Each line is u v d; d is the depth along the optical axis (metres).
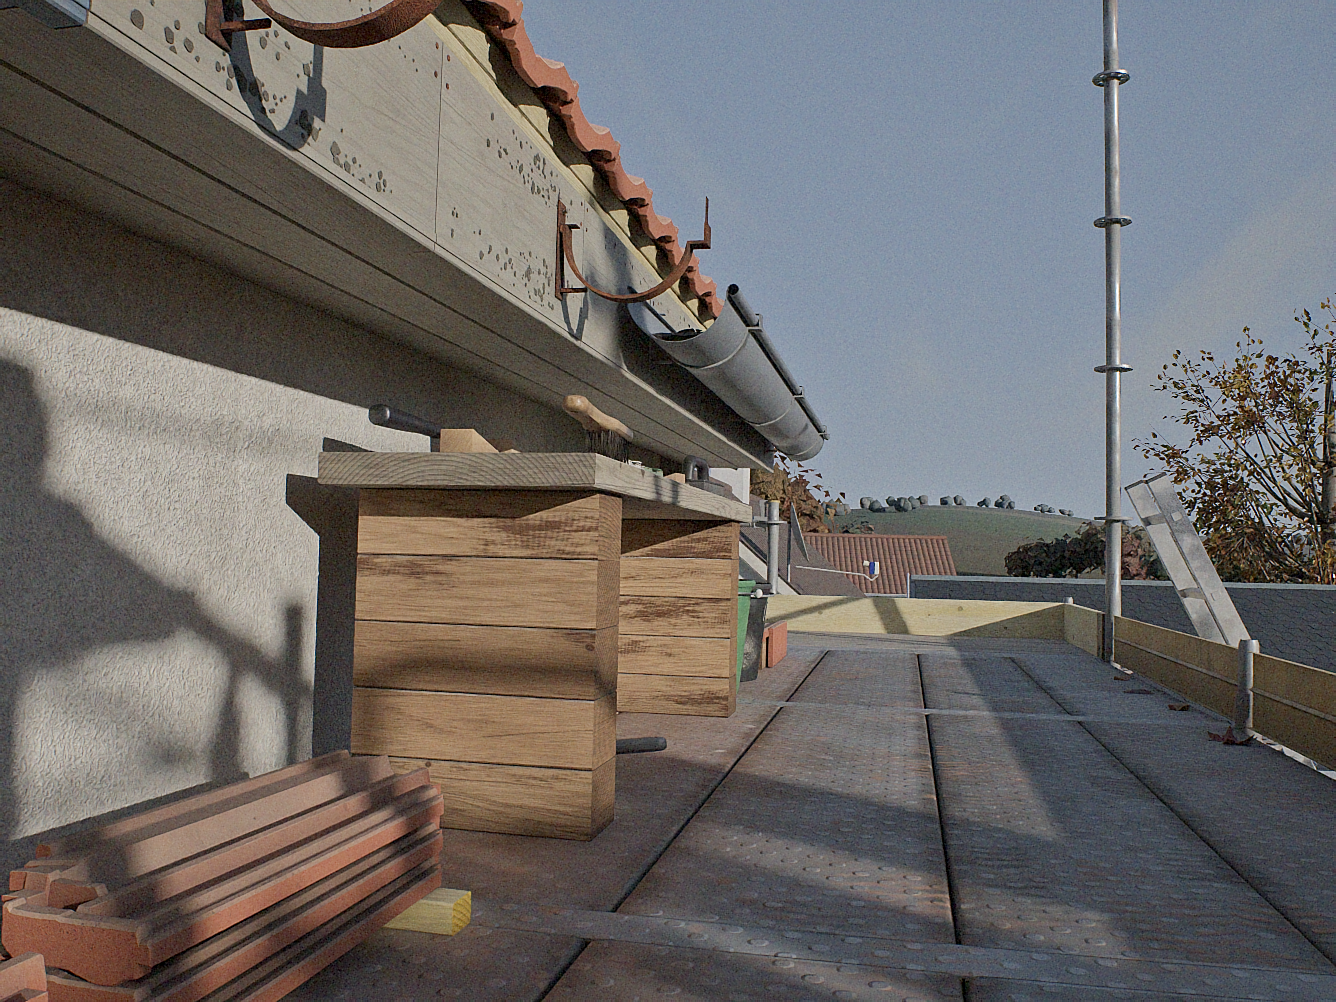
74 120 0.730
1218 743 1.932
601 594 1.225
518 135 1.198
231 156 0.796
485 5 1.085
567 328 1.377
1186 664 2.620
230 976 0.637
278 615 1.254
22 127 0.743
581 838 1.195
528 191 1.233
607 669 1.254
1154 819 1.347
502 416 1.949
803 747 1.820
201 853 0.740
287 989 0.697
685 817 1.325
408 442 1.580
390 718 1.251
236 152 0.788
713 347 1.688
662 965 0.838
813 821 1.310
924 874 1.096
